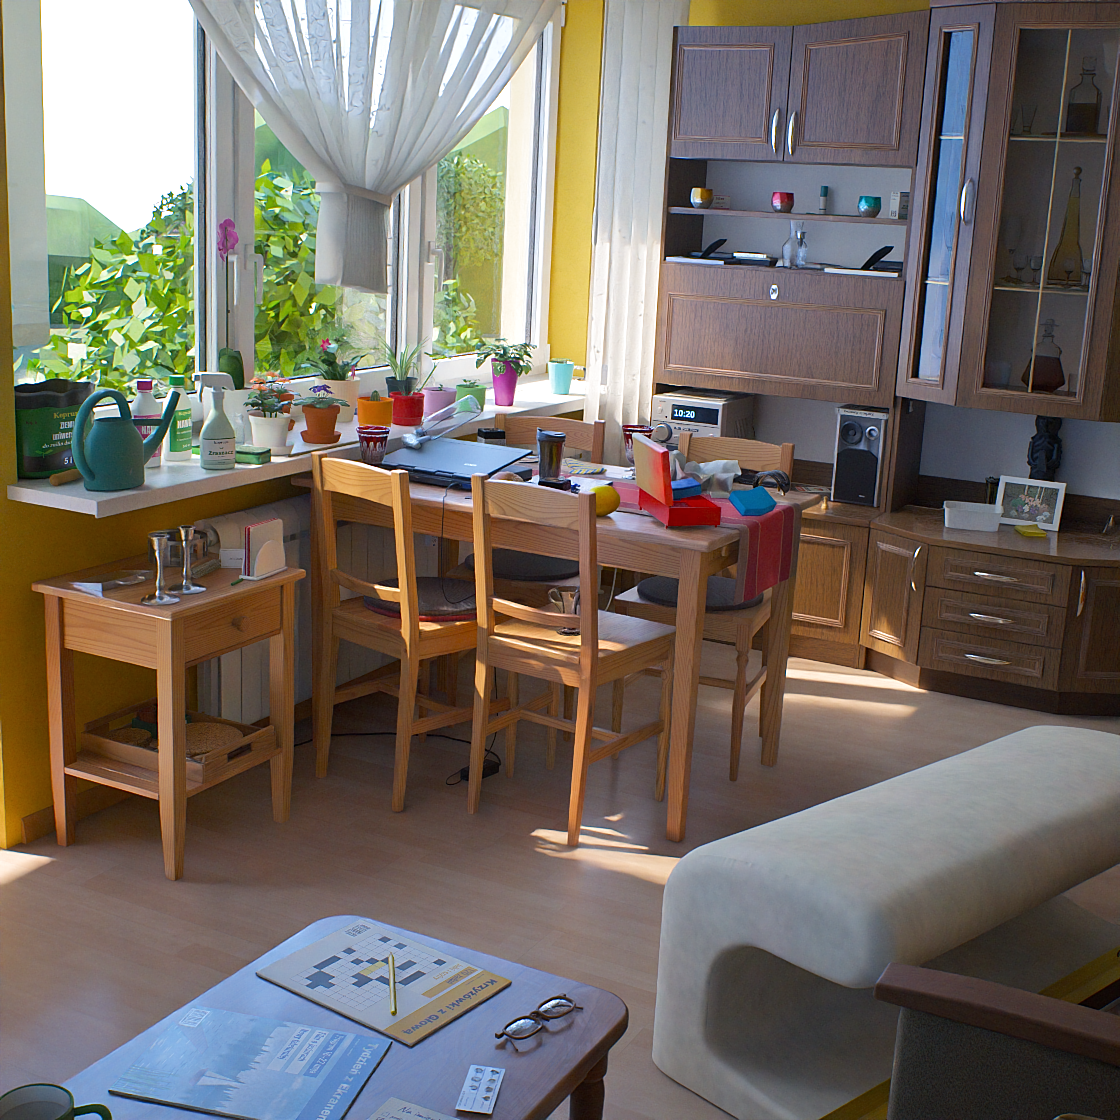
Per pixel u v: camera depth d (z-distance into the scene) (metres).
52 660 3.405
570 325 5.699
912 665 4.969
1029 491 5.016
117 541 3.657
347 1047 1.895
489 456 4.060
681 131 5.201
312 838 3.623
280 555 3.543
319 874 3.438
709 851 2.583
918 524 4.973
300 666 4.189
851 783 4.124
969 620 4.779
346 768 4.063
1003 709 4.792
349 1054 1.880
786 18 5.331
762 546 3.738
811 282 5.091
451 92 4.060
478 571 3.670
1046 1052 1.795
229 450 3.614
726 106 5.111
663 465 3.522
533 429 4.560
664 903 2.671
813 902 2.405
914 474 5.347
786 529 3.872
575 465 4.306
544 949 3.147
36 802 3.548
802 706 4.733
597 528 3.586
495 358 4.883
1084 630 4.646
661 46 5.560
